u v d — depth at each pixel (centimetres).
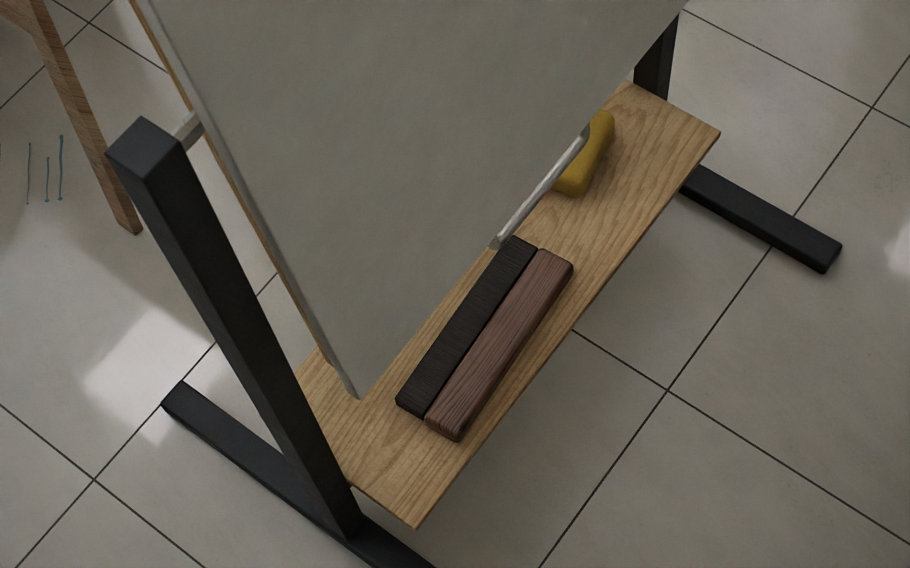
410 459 161.2
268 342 119.7
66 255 203.3
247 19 88.1
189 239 97.9
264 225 102.8
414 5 104.2
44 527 183.3
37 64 220.9
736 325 189.3
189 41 84.4
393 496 159.2
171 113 214.1
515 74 124.5
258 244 201.6
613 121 176.7
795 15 213.5
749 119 205.1
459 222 130.4
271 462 182.0
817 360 185.9
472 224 133.1
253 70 91.3
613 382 186.7
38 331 197.6
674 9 149.2
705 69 210.0
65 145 212.8
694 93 208.1
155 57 219.7
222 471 185.1
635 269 194.6
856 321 188.1
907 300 189.0
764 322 189.2
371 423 163.8
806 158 201.1
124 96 216.4
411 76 109.1
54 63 175.7
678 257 195.0
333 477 156.2
